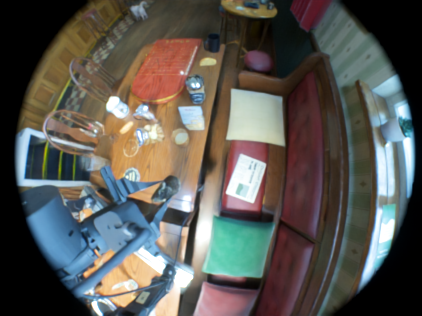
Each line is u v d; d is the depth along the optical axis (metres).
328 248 0.341
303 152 0.627
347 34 0.361
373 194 0.245
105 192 1.270
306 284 0.373
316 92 0.565
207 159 1.342
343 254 0.320
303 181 0.584
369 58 0.284
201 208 1.247
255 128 0.794
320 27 0.545
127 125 0.617
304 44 0.764
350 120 0.417
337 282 0.287
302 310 0.306
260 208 0.819
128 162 0.593
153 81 0.663
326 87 0.486
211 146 1.368
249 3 0.868
